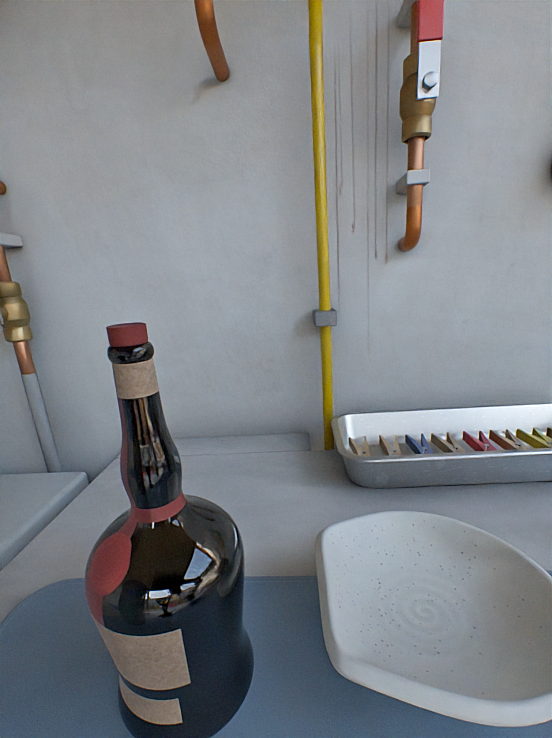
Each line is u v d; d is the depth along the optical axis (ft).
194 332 1.399
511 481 1.017
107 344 1.428
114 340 0.379
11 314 1.268
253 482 1.135
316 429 1.489
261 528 0.916
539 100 1.135
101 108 1.198
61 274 1.359
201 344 1.411
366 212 1.251
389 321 1.353
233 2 1.100
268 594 0.698
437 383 1.411
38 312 1.404
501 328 1.340
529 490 0.986
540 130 1.157
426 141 1.182
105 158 1.240
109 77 1.172
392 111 1.162
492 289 1.303
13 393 1.507
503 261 1.274
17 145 1.241
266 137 1.200
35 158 1.250
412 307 1.334
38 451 1.581
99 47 1.149
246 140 1.205
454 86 1.135
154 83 1.171
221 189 1.251
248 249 1.304
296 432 1.497
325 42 1.119
